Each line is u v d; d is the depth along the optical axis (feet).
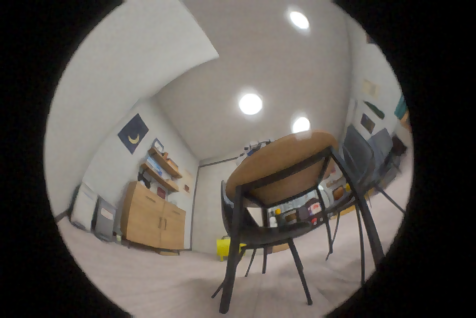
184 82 4.654
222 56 3.633
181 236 3.369
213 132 7.514
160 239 2.258
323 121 6.096
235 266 0.704
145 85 1.685
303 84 4.293
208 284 0.783
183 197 6.169
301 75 3.829
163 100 5.273
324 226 3.598
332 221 3.300
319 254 0.840
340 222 1.895
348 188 0.706
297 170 1.171
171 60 1.272
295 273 0.639
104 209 0.749
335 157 0.814
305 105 5.461
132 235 1.254
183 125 6.928
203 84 4.925
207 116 6.557
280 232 0.897
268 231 0.970
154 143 4.562
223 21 1.553
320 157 1.010
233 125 7.123
